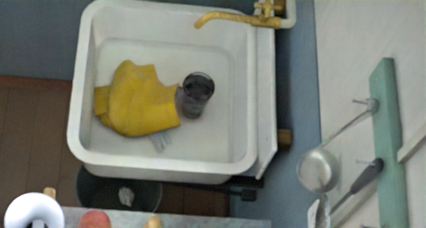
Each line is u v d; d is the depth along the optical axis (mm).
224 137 2074
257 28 2044
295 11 1696
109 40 2153
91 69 2054
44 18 2365
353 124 1189
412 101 1036
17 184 2602
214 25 2098
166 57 2159
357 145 1270
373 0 1240
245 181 2040
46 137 2698
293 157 1737
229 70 2171
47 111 2744
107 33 2127
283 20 1674
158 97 1998
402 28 1095
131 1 2039
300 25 1771
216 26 2102
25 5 2296
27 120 2716
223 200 2679
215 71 2163
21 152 2657
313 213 1487
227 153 2054
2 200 2567
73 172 2655
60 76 2726
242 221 1807
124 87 2026
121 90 2026
